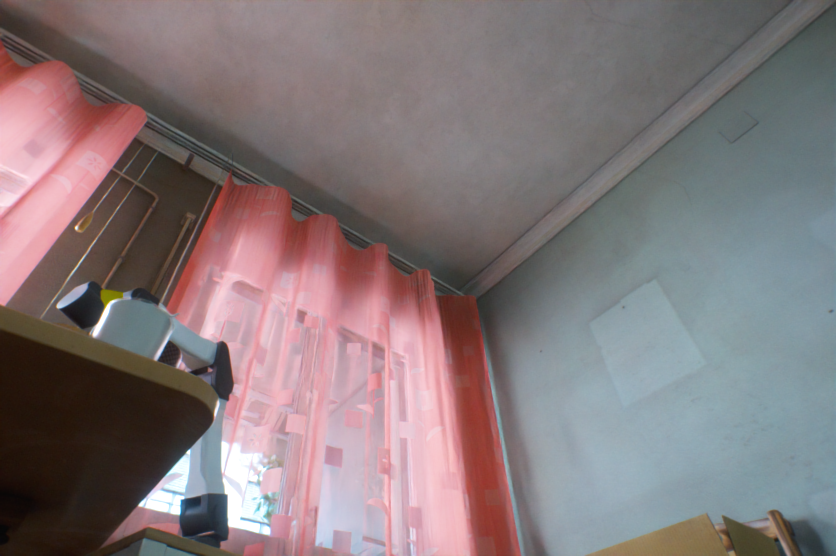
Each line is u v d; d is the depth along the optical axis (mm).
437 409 2059
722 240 1838
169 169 2217
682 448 1630
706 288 1807
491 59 2076
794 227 1646
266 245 1989
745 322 1642
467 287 2991
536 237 2710
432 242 2759
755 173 1848
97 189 1897
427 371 2210
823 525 1264
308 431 1859
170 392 497
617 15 1970
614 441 1840
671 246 2010
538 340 2399
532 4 1934
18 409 512
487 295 2909
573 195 2549
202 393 513
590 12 1960
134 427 542
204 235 1896
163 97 2151
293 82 2121
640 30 2012
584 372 2090
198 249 1831
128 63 2048
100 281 1672
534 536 1941
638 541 1146
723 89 2121
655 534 1123
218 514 939
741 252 1758
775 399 1474
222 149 2330
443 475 1854
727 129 2032
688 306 1834
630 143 2354
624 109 2245
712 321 1735
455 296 2837
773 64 1992
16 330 433
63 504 675
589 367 2081
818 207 1612
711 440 1569
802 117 1793
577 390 2079
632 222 2237
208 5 1907
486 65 2093
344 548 1499
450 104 2207
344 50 2035
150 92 2134
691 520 1076
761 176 1823
